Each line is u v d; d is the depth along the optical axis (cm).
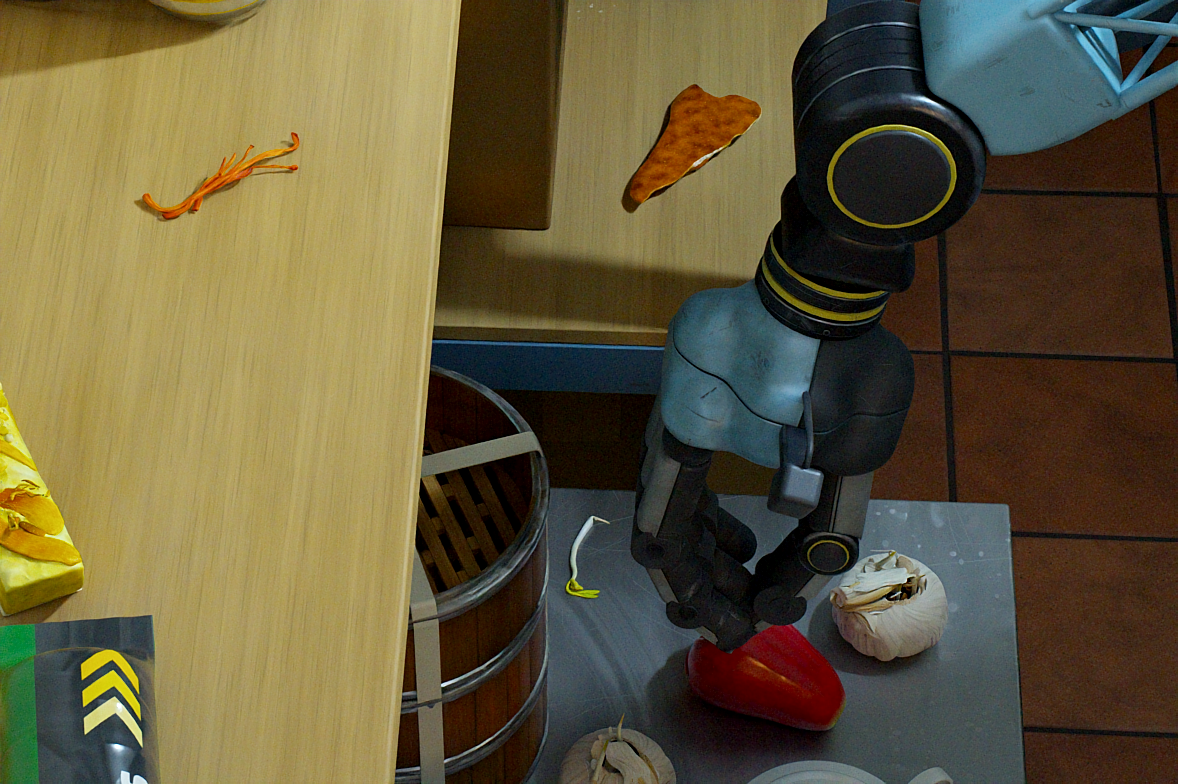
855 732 181.0
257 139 130.9
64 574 114.0
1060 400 309.4
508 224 197.7
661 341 192.9
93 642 112.5
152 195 129.1
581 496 192.4
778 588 165.0
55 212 128.8
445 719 169.9
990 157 329.8
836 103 145.7
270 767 111.7
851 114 145.1
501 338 193.8
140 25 135.4
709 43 207.6
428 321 124.5
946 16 145.7
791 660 178.5
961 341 314.6
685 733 181.4
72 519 118.9
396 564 117.0
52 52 134.6
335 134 130.9
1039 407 308.9
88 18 135.8
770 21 208.6
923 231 148.4
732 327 155.9
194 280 126.2
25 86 133.4
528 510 166.6
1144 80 144.3
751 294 156.0
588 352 193.8
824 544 162.5
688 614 163.0
